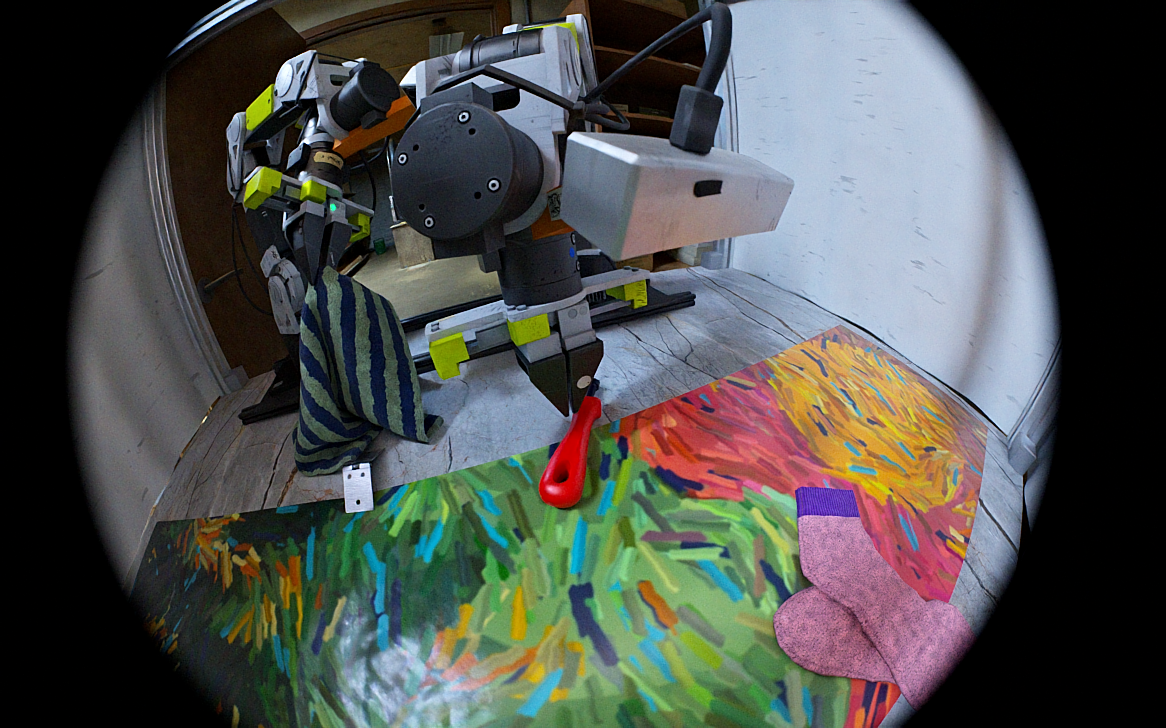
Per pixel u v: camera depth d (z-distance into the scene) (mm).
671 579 158
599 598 154
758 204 81
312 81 137
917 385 249
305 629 111
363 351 241
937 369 248
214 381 354
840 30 159
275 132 218
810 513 164
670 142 65
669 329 431
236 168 196
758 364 340
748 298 514
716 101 53
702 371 341
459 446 276
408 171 100
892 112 181
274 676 68
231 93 288
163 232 188
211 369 346
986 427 140
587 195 65
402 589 156
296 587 137
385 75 174
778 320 435
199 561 115
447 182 101
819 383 294
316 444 225
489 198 102
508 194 101
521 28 190
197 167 272
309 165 184
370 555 176
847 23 138
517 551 186
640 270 231
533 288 184
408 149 95
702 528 186
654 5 713
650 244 68
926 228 216
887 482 164
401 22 761
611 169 55
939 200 174
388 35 1490
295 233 191
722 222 78
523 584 165
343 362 239
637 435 270
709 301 508
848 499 162
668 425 276
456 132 90
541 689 105
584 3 646
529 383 351
